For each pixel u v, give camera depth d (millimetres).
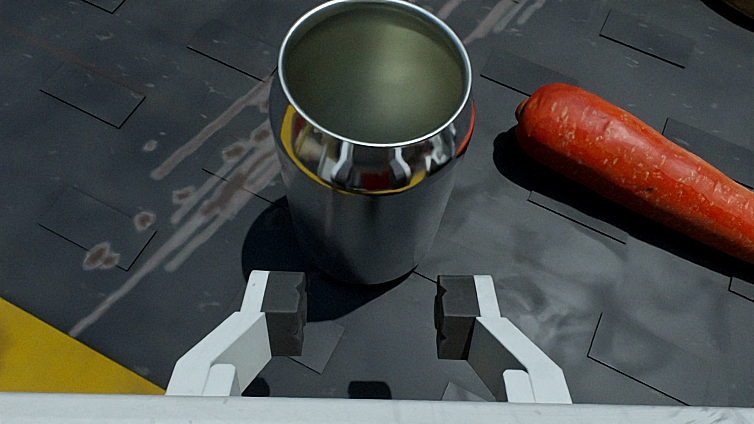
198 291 252
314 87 212
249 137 286
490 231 270
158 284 253
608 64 315
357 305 252
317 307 251
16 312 239
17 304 247
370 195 166
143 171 276
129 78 299
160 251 259
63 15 314
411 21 182
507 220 273
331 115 236
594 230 272
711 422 110
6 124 284
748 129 301
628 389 242
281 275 153
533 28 324
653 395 241
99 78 296
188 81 299
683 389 242
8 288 249
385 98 230
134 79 298
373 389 238
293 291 148
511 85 305
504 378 126
